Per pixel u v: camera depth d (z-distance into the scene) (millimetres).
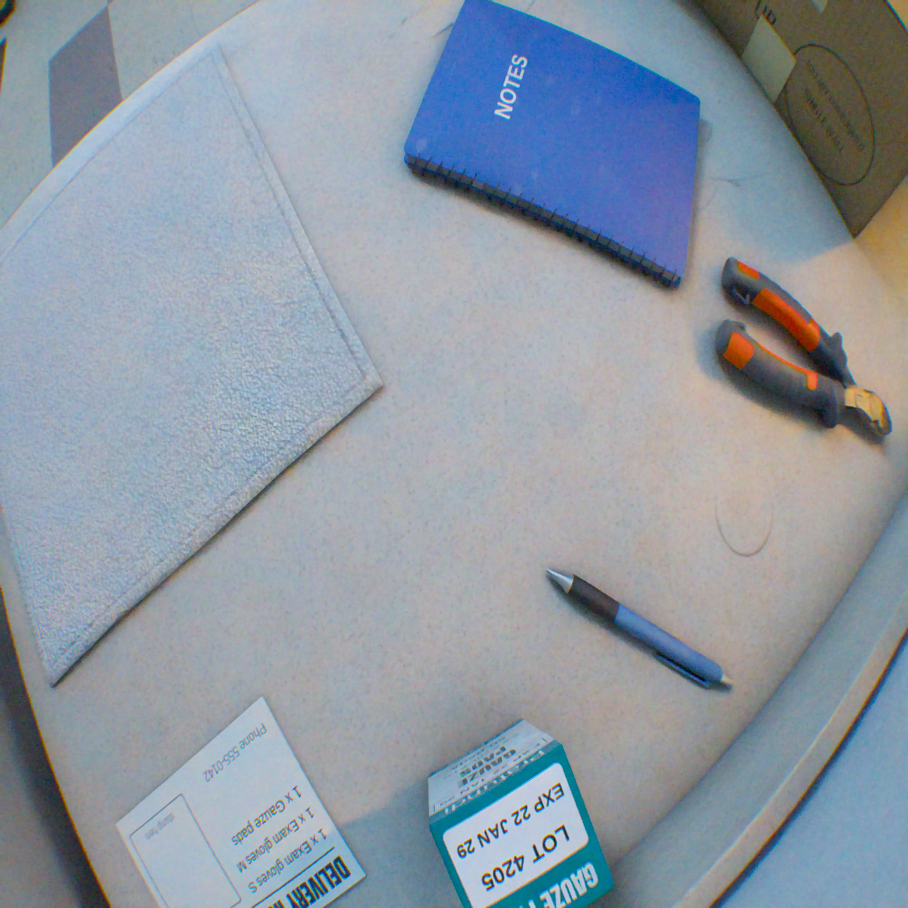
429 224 394
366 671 335
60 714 310
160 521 340
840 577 361
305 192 395
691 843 271
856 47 316
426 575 349
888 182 353
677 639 340
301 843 309
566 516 360
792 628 352
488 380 374
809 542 365
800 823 243
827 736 251
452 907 308
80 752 306
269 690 329
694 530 363
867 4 279
